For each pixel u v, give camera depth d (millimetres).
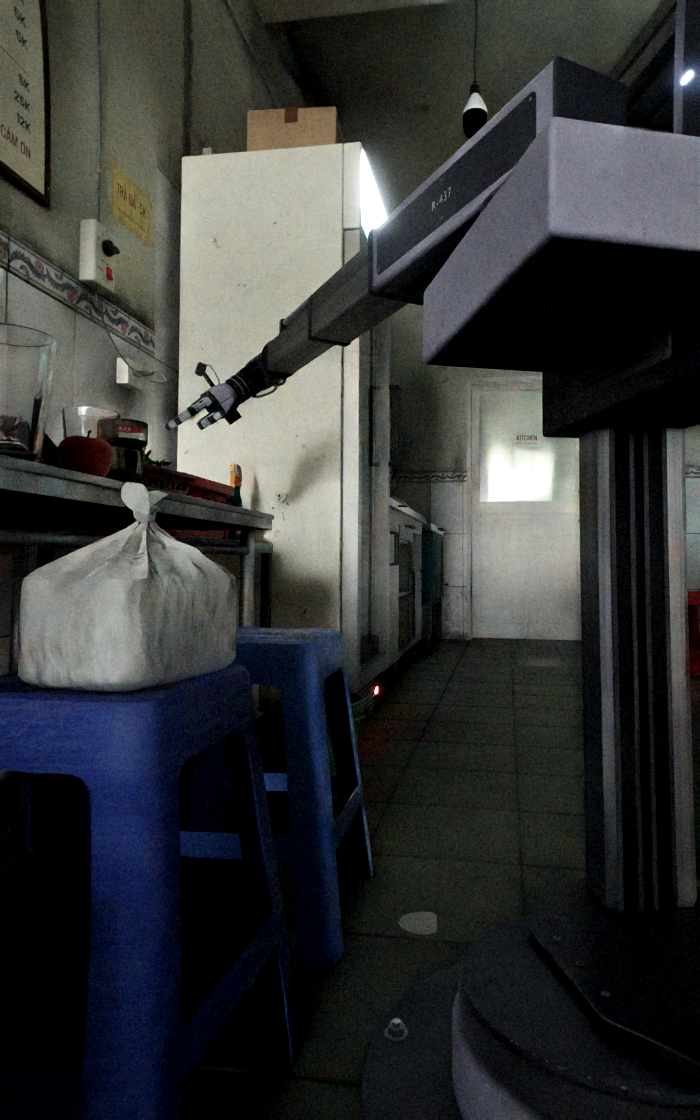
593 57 3811
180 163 2445
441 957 1038
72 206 1839
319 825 1050
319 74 3933
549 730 2458
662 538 881
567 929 803
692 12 640
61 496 780
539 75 719
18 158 1626
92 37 1954
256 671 1096
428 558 4598
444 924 1132
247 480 2260
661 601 876
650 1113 595
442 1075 740
